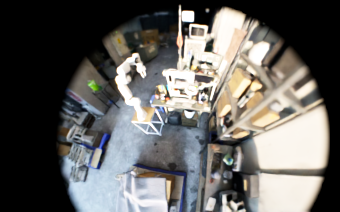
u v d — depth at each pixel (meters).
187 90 0.900
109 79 2.654
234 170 0.869
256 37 0.594
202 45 2.331
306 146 0.295
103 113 1.840
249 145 0.920
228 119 0.975
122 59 1.705
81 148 1.041
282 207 0.347
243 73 0.603
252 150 0.853
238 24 0.897
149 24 4.100
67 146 0.947
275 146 0.551
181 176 1.409
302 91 0.300
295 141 0.376
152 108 1.272
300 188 0.278
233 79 0.742
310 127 0.274
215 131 1.708
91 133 1.317
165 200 0.864
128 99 0.811
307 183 0.245
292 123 0.404
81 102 1.192
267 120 0.557
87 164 1.140
